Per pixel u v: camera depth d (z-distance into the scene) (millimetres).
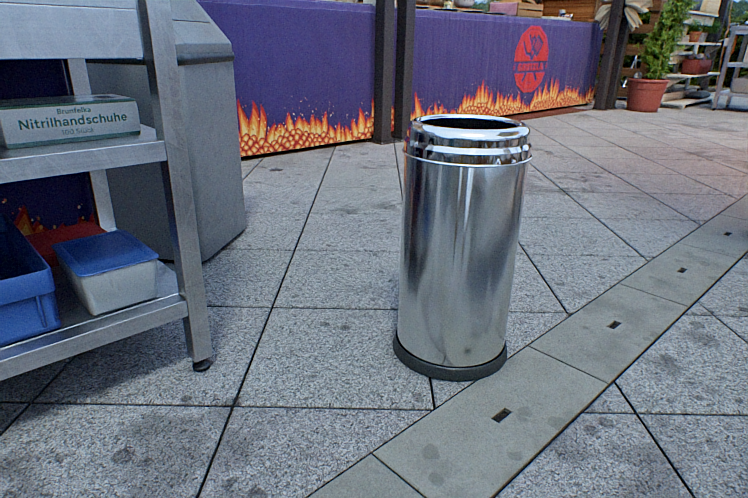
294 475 850
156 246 1602
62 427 943
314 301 1409
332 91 3243
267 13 2797
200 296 1045
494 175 934
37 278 863
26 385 1052
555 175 2791
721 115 5323
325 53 3123
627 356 1190
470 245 981
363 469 863
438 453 900
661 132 4224
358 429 952
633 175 2826
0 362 827
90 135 892
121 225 1596
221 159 1655
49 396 1022
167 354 1164
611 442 933
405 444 918
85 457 877
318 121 3233
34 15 725
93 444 906
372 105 3635
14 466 856
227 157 1696
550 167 2970
